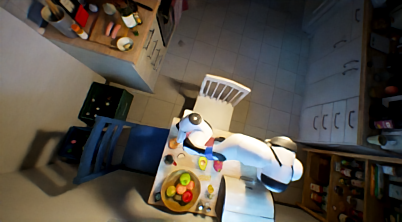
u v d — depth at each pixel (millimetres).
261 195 1079
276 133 2120
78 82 1403
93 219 796
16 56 898
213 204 1141
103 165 1643
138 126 1409
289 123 2179
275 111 2174
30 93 1029
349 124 1405
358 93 1441
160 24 1381
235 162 1220
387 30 1472
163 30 1502
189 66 2069
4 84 879
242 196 1037
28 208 756
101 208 905
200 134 755
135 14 996
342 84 1630
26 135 1080
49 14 897
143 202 1098
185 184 1051
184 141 741
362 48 1484
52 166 1302
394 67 1408
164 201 1021
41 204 808
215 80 1207
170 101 1948
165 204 1015
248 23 2346
